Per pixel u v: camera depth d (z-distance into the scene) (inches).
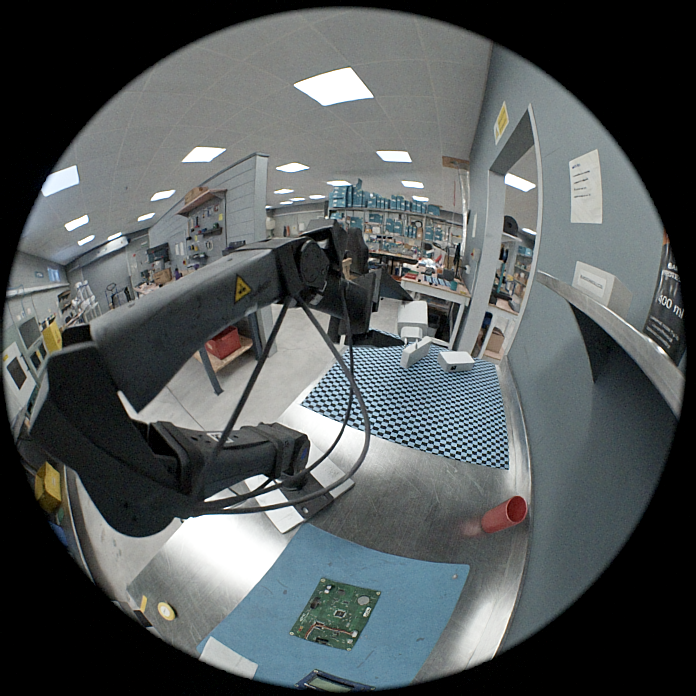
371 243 176.55
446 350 31.43
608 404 3.87
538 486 8.39
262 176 47.40
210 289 3.92
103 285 133.72
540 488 7.97
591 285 4.19
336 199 172.54
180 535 6.86
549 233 12.74
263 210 55.75
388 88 23.27
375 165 124.68
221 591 3.97
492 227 46.11
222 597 3.49
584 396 6.92
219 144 53.81
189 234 69.99
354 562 8.28
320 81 20.50
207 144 48.23
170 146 31.49
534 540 4.49
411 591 5.54
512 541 6.41
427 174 123.64
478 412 20.20
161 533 18.25
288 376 76.52
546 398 12.84
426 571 6.89
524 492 9.41
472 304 63.52
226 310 4.60
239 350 75.68
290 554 8.50
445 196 187.76
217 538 8.11
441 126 42.42
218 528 8.93
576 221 6.43
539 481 8.63
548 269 14.53
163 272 77.12
